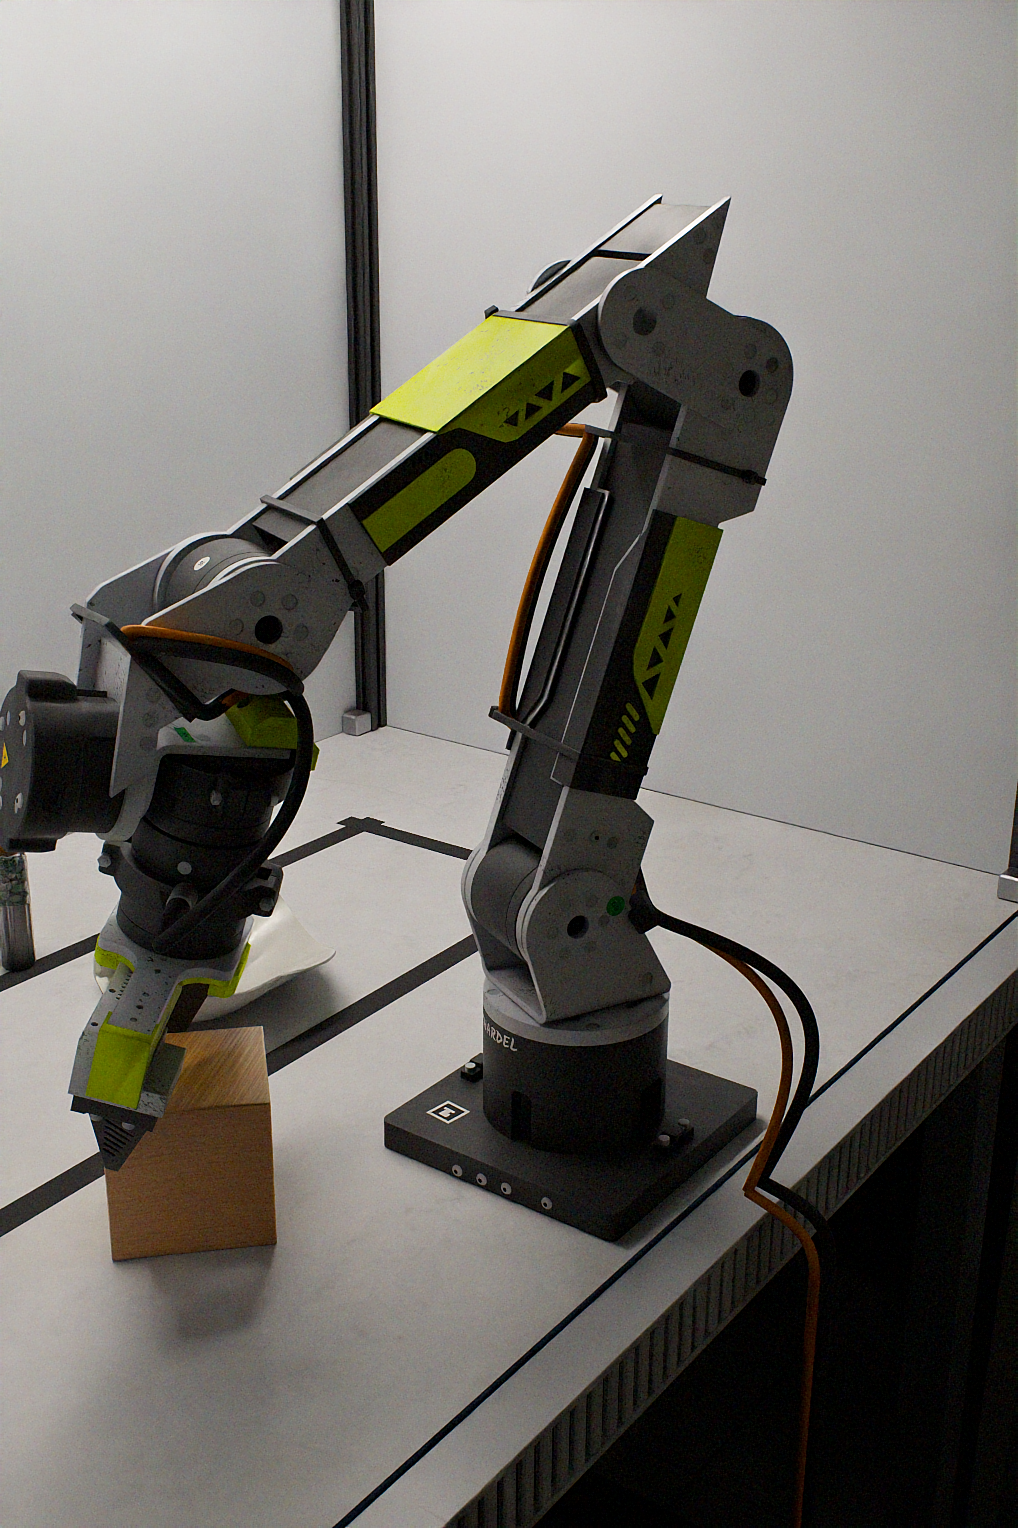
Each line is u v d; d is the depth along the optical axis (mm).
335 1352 724
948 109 1097
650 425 814
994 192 1093
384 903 1164
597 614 798
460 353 753
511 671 827
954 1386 1308
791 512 1238
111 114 1179
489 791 1373
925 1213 1268
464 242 1345
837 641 1243
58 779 670
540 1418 691
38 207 1146
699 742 1337
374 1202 828
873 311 1162
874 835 1267
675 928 817
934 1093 1003
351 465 727
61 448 1201
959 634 1186
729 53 1174
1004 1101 2681
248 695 719
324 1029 993
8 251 1133
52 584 1219
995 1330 1684
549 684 817
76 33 1142
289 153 1321
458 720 1479
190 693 675
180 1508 639
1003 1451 1716
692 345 745
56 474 1202
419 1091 928
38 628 1217
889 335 1159
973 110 1088
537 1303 756
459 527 1423
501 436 713
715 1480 1921
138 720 674
